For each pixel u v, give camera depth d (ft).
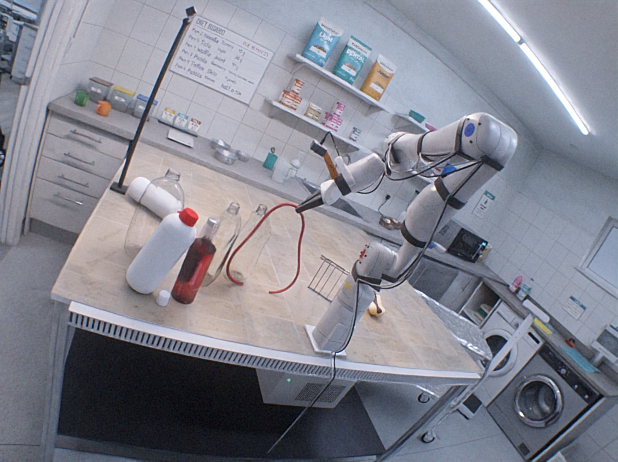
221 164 6.848
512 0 4.632
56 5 4.150
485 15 5.709
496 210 12.454
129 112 6.989
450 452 6.523
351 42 7.740
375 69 8.165
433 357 3.970
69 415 3.123
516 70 7.230
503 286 11.048
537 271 10.771
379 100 9.114
